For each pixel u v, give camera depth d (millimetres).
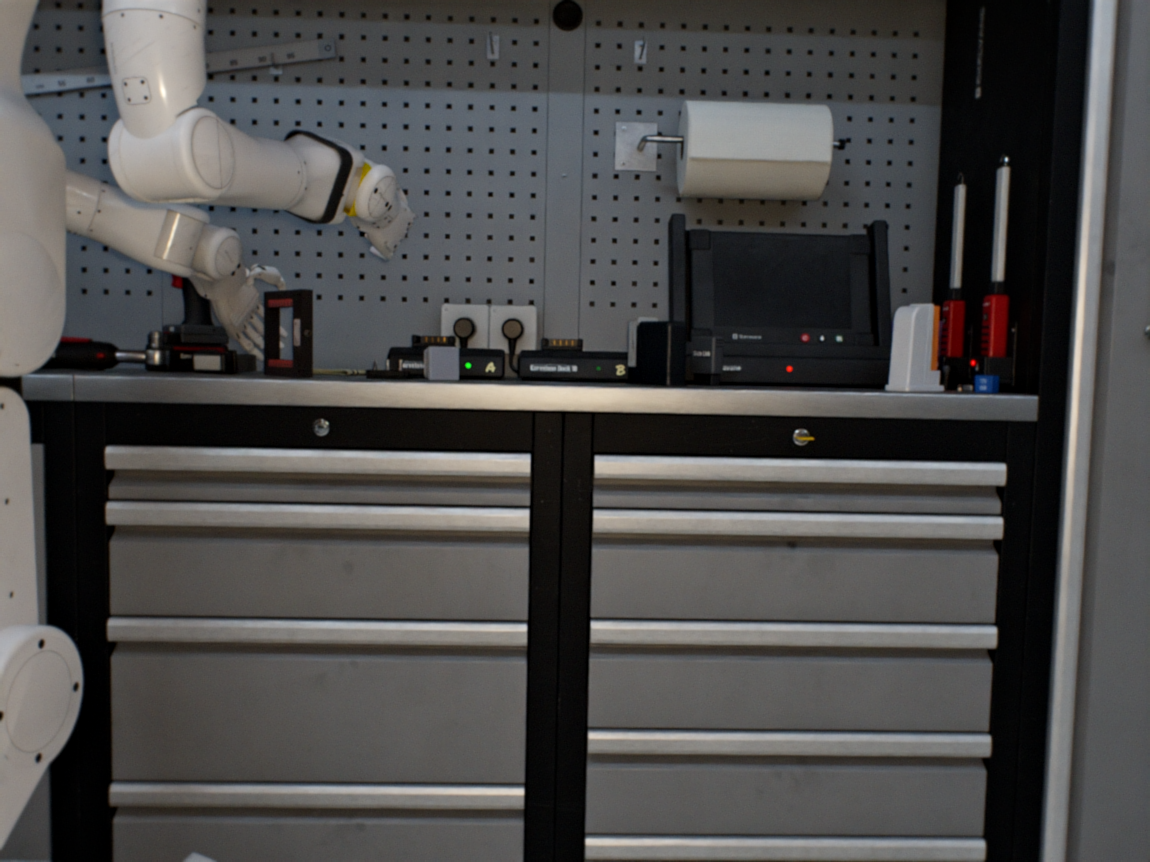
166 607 1491
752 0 1873
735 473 1493
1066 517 1517
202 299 1784
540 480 1495
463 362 1648
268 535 1503
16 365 1074
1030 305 1533
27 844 1511
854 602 1525
